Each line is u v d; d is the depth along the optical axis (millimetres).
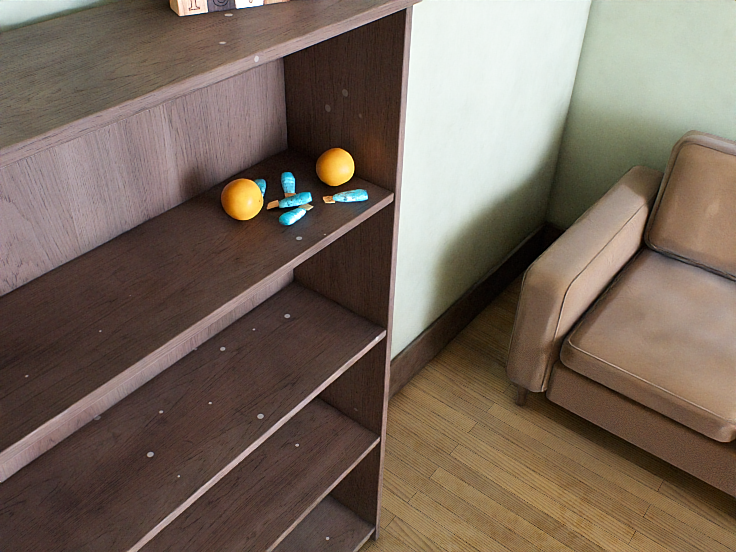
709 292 2258
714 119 2425
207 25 957
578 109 2716
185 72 828
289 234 1207
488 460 2252
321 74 1298
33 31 922
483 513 2099
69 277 1099
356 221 1259
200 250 1164
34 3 960
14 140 686
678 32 2366
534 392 2487
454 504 2121
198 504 1581
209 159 1289
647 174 2507
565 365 2122
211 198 1291
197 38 917
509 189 2590
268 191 1315
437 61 1841
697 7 2295
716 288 2280
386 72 1203
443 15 1777
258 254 1159
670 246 2351
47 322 1017
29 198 1034
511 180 2570
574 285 2039
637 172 2517
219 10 1005
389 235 1387
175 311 1043
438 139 2012
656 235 2375
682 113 2482
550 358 2179
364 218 1276
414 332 2421
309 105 1355
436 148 2024
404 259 2142
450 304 2579
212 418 1324
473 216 2427
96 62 845
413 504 2118
